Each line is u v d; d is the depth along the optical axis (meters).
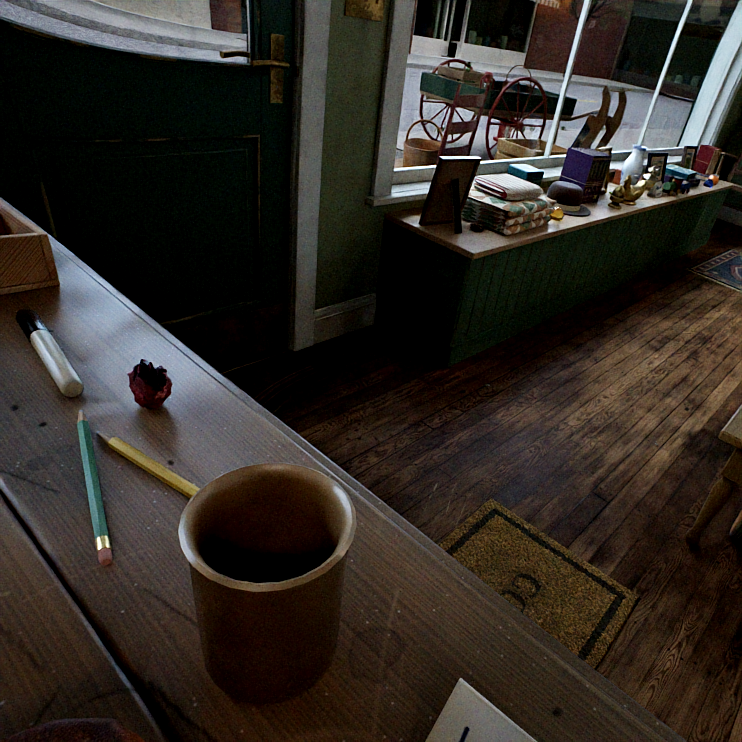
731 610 1.512
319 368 2.148
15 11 8.840
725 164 5.363
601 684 0.290
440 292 2.198
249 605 0.203
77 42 1.264
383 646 0.282
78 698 0.239
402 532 0.345
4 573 0.279
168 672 0.253
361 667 0.271
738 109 5.016
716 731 1.225
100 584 0.282
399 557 0.329
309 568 0.278
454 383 2.223
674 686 1.298
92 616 0.269
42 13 9.491
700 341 2.970
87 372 0.421
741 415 1.527
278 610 0.207
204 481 0.352
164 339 0.476
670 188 3.466
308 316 2.174
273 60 1.538
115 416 0.387
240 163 1.689
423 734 0.250
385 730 0.249
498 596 0.325
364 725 0.249
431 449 1.861
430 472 1.767
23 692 0.239
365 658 0.275
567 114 6.030
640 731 0.267
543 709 0.269
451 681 0.273
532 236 2.308
